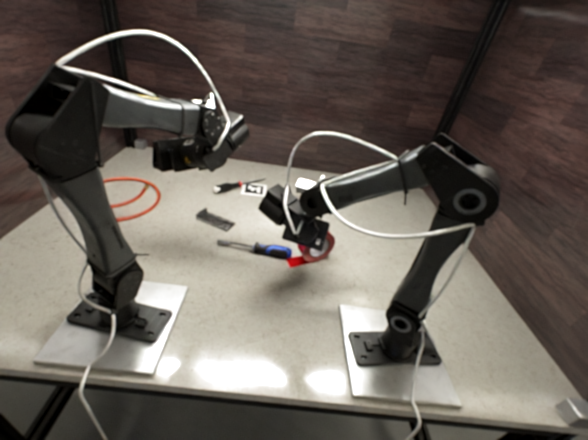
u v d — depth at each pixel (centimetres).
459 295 80.5
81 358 52.0
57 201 90.6
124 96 39.0
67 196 38.1
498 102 94.9
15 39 71.3
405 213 114.8
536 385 61.1
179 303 64.4
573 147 68.7
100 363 51.7
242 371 55.2
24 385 120.5
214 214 94.4
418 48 107.1
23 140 33.5
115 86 115.0
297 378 55.5
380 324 67.2
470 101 109.3
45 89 36.3
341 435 121.2
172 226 88.2
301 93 117.5
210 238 86.0
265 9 102.1
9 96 71.7
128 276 51.6
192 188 108.3
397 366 59.1
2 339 54.0
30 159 35.1
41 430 91.4
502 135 91.3
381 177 44.8
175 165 64.9
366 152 130.7
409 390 55.3
